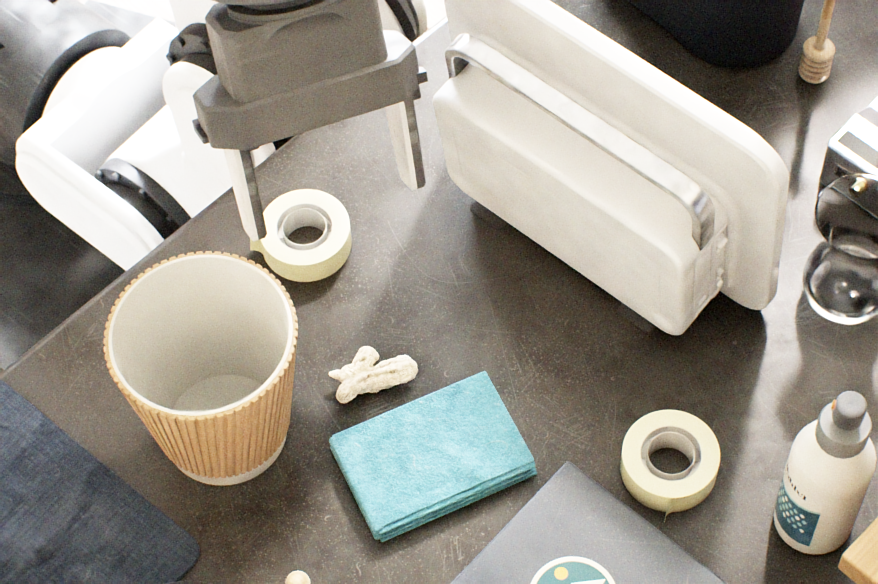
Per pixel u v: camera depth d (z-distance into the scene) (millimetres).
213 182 1434
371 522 1041
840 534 1016
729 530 1046
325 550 1048
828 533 1009
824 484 966
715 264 1061
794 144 1184
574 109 1017
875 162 1124
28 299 1813
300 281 1140
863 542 941
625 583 1009
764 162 961
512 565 1016
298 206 1150
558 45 1021
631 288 1088
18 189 1858
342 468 1062
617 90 1013
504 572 1014
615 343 1112
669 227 1014
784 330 1113
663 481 1042
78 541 1052
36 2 1769
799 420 1081
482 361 1108
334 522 1056
